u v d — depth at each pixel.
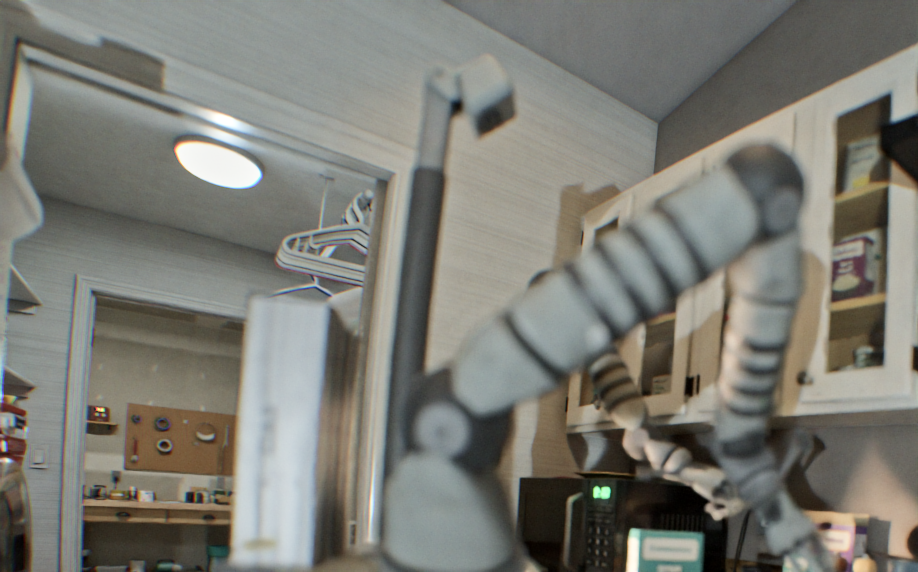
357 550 0.894
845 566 1.368
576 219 1.958
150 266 2.665
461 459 0.599
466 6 1.594
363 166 1.485
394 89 1.507
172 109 1.232
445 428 0.577
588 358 0.608
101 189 2.302
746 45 1.840
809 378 1.250
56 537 2.484
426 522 0.594
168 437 5.016
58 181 2.223
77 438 2.513
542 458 1.945
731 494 1.198
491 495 0.651
